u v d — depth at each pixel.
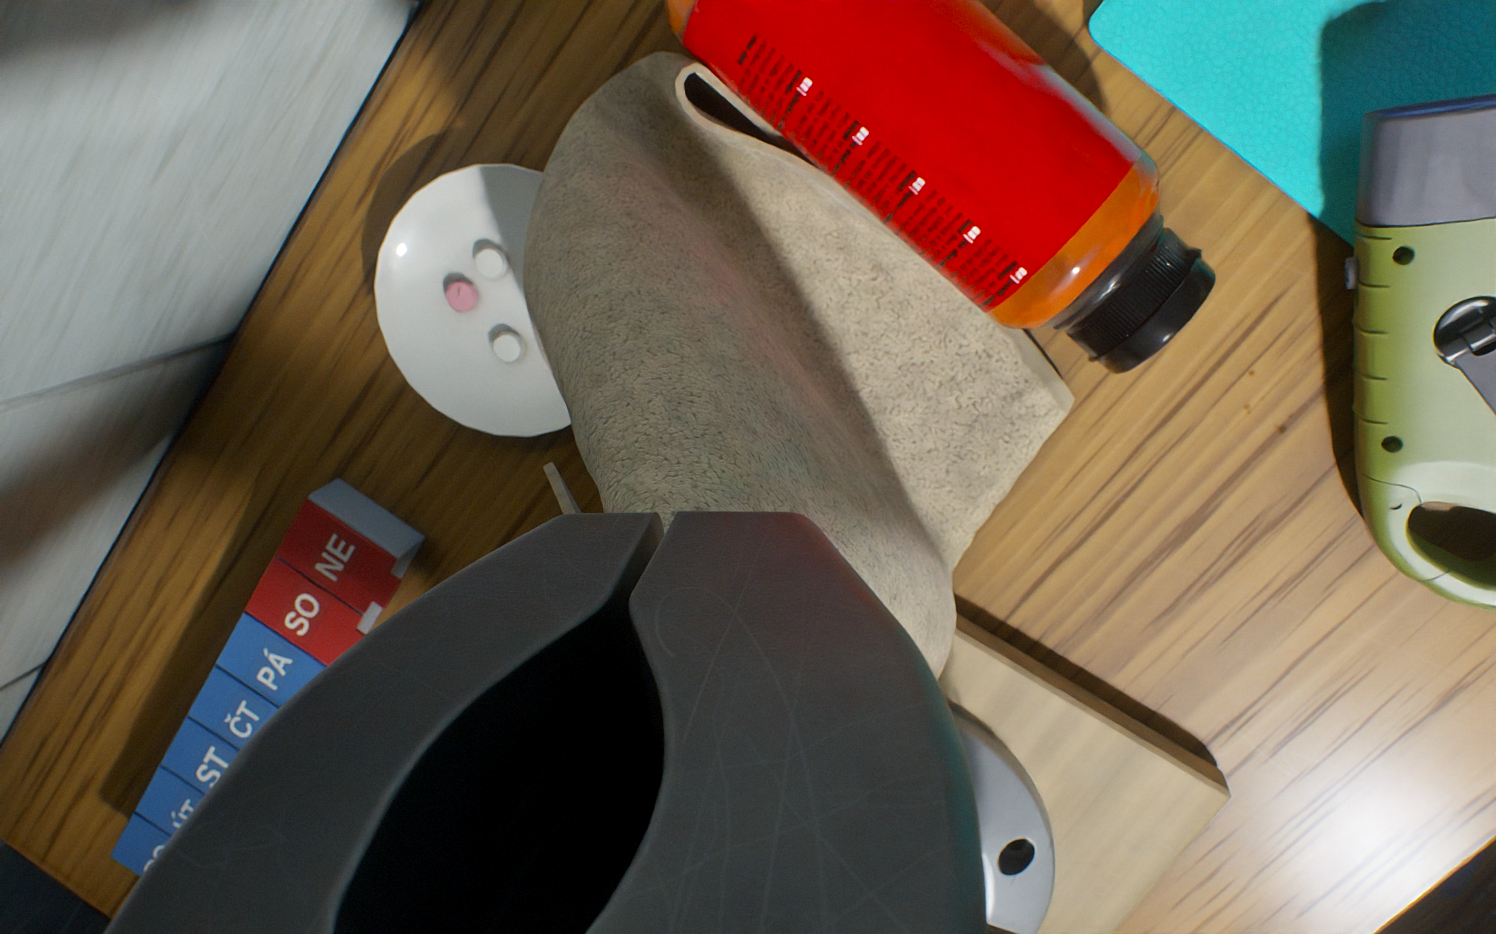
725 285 0.268
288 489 0.397
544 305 0.267
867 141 0.283
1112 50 0.311
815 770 0.094
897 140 0.280
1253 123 0.310
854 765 0.094
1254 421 0.336
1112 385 0.340
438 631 0.119
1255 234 0.322
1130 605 0.358
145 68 0.258
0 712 0.436
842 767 0.094
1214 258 0.326
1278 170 0.312
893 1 0.274
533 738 0.116
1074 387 0.342
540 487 0.381
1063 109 0.280
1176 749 0.362
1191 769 0.355
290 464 0.394
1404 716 0.354
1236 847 0.375
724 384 0.220
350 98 0.350
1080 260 0.280
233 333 0.390
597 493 0.378
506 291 0.359
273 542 0.404
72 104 0.245
